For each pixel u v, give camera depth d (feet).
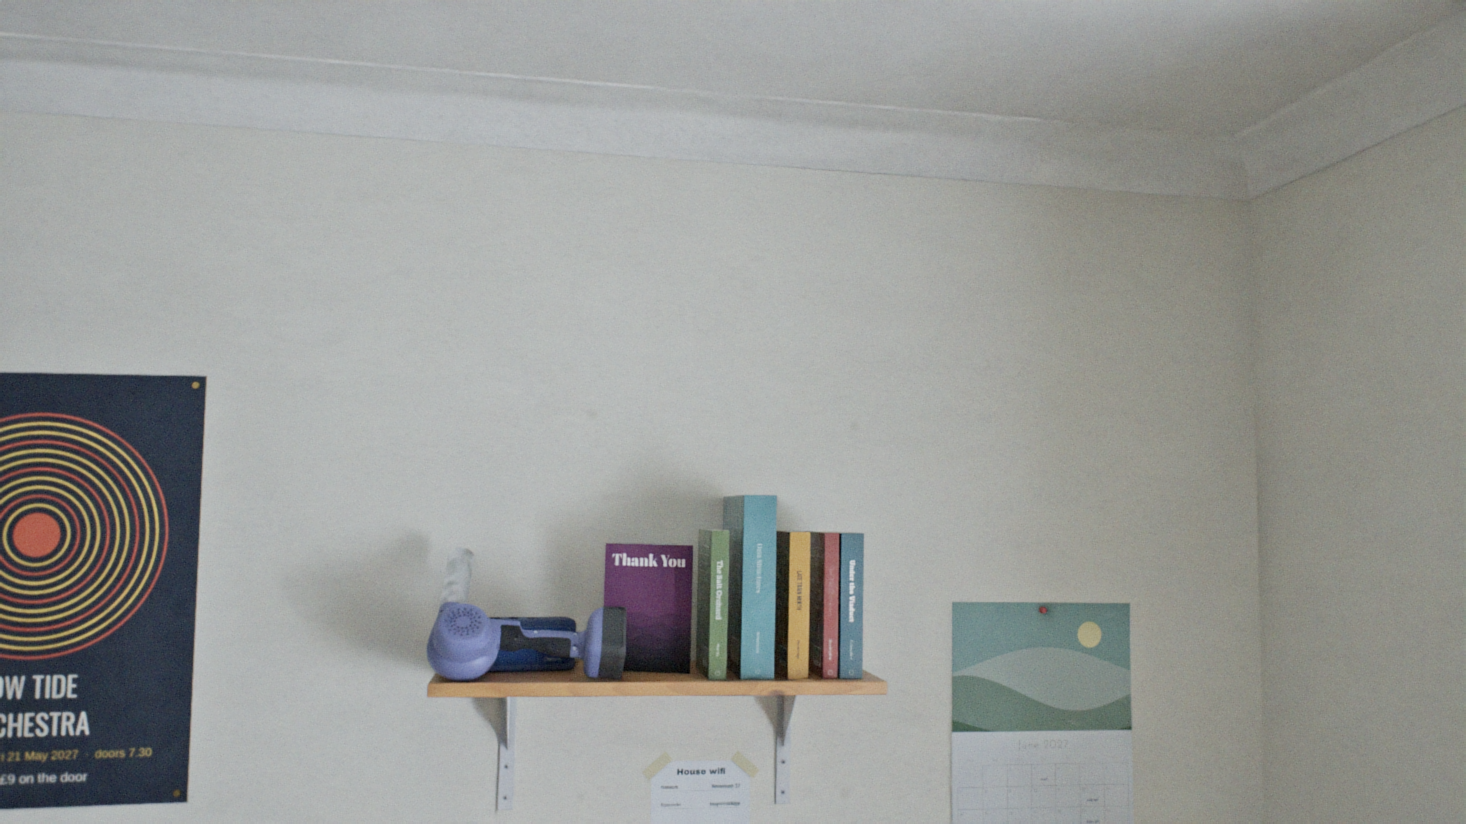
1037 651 5.822
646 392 5.606
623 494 5.539
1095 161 6.068
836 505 5.713
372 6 4.665
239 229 5.351
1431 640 4.871
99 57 5.154
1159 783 5.871
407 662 5.301
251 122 5.383
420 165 5.520
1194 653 5.969
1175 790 5.882
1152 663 5.924
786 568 5.061
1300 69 5.115
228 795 5.119
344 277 5.412
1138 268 6.117
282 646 5.215
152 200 5.297
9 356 5.132
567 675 4.923
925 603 5.748
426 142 5.535
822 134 5.802
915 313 5.880
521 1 4.592
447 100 5.479
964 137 5.897
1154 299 6.116
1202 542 6.034
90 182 5.258
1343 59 4.996
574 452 5.517
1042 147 5.987
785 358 5.741
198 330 5.279
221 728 5.140
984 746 5.721
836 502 5.715
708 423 5.641
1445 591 4.805
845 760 5.604
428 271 5.481
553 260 5.588
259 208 5.375
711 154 5.745
